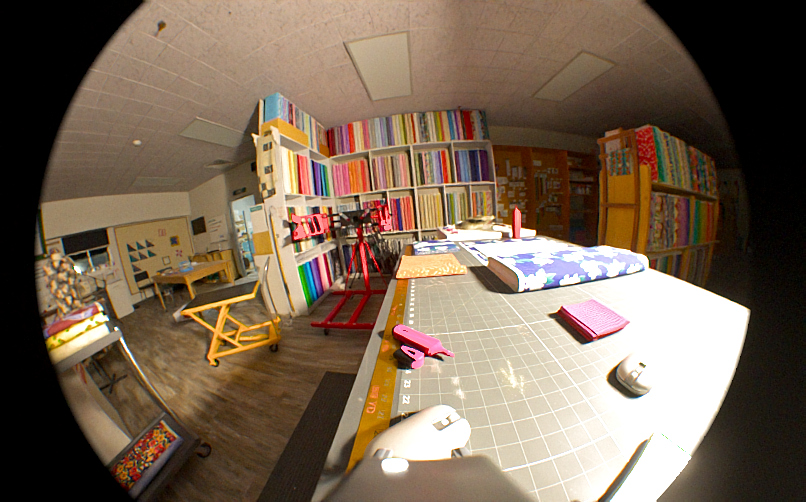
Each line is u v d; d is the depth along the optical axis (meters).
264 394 1.013
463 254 0.826
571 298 0.336
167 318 1.957
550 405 0.140
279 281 2.128
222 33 0.560
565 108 1.965
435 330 0.330
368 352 0.290
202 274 2.048
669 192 0.844
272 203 1.875
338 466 0.115
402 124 2.732
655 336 0.143
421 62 1.460
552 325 0.272
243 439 0.643
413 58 1.394
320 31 0.898
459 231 1.346
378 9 0.763
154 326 1.662
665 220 0.797
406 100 2.281
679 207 0.730
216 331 1.203
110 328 0.301
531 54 1.090
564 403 0.135
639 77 0.661
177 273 1.948
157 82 0.586
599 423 0.093
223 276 3.876
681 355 0.085
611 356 0.161
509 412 0.151
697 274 0.777
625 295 0.275
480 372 0.219
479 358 0.244
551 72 1.269
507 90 1.861
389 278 3.266
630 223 1.015
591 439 0.083
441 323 0.349
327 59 1.264
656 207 0.821
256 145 1.649
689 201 0.663
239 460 0.511
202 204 3.836
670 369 0.084
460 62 1.427
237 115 1.712
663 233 0.829
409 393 0.204
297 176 2.121
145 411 0.502
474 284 0.504
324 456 0.638
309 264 2.379
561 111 2.094
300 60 1.185
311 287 2.358
